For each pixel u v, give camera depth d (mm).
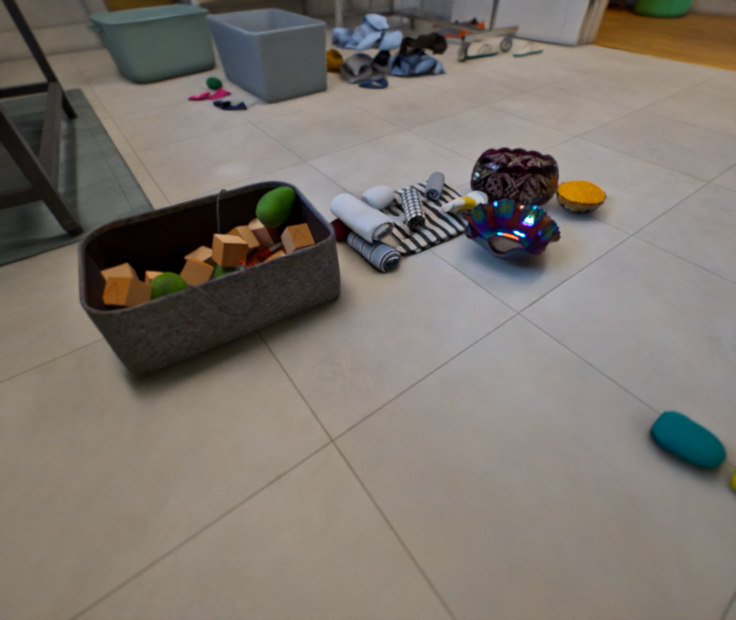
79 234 970
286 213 811
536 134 1408
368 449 571
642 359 681
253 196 846
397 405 622
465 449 569
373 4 3446
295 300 731
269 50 1555
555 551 475
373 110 1615
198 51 2004
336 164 1254
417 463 555
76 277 863
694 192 1094
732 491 522
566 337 719
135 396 641
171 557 476
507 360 683
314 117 1565
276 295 696
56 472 553
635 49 2313
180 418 611
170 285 699
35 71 2141
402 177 1183
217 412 618
